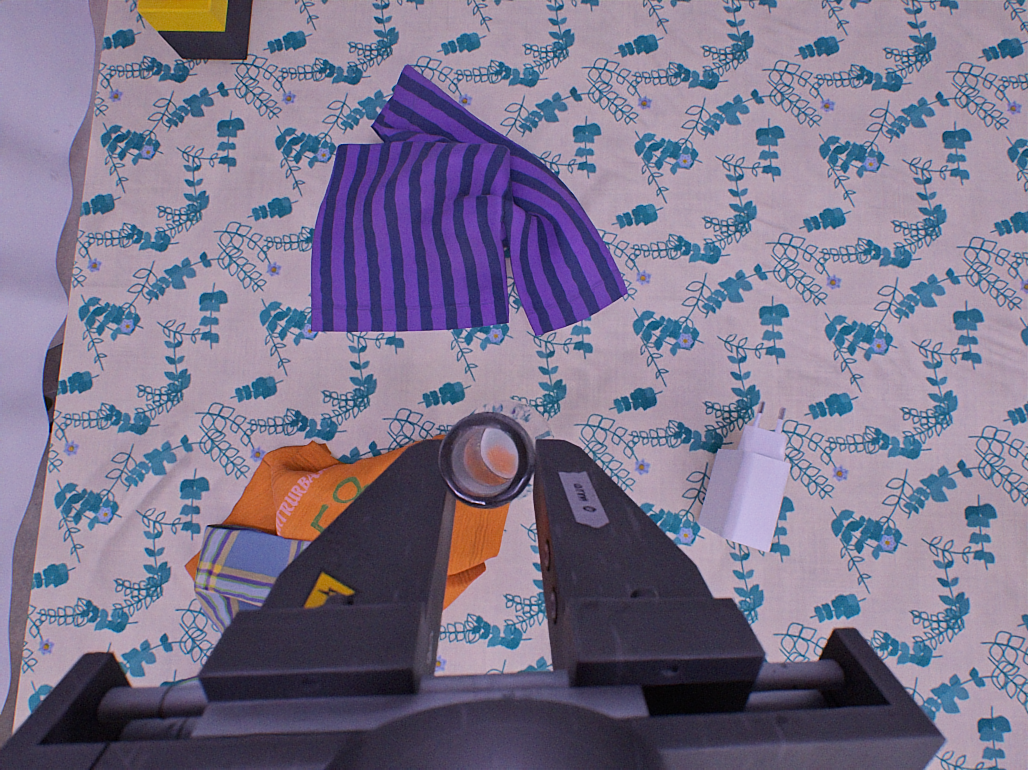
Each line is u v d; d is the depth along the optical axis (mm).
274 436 416
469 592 399
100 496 414
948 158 428
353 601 88
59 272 1282
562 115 440
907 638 388
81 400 423
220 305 429
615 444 409
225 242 435
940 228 421
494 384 416
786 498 401
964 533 395
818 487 401
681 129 436
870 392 408
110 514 412
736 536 337
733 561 397
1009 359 409
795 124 434
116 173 444
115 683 81
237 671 72
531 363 417
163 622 402
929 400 407
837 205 426
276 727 71
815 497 400
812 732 73
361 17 455
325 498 382
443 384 417
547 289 419
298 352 423
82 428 420
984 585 390
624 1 450
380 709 74
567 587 98
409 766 55
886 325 414
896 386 408
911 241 421
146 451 417
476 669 392
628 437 409
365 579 97
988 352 410
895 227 422
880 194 426
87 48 450
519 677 84
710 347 415
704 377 413
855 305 416
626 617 84
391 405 416
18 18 390
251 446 415
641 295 421
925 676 384
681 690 81
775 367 412
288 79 450
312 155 441
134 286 432
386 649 76
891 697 78
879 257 420
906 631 388
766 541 337
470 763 54
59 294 426
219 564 382
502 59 447
